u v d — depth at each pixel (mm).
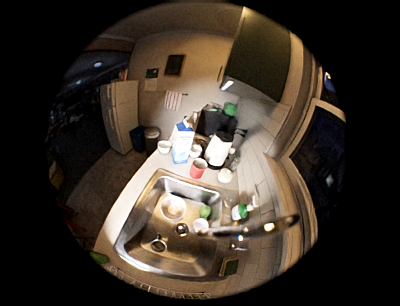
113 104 797
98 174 900
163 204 435
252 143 509
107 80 1843
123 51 472
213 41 546
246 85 328
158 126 1577
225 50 618
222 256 161
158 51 711
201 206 516
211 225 353
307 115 148
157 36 478
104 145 1423
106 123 1026
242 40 142
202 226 397
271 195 227
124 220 201
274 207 183
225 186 481
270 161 313
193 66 868
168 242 280
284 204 140
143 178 395
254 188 349
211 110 768
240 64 242
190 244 296
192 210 482
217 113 731
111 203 710
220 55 690
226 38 463
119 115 1006
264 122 412
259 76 248
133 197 300
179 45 645
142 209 289
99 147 1315
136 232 219
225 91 1011
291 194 171
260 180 330
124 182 1058
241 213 279
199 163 503
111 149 1429
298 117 198
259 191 305
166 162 523
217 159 529
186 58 795
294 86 149
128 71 924
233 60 238
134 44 503
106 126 1071
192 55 754
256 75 251
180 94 1100
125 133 1295
